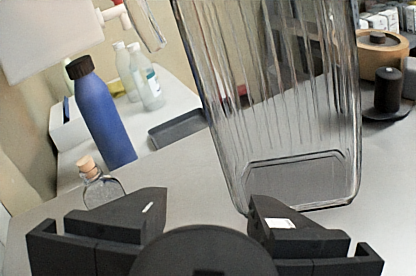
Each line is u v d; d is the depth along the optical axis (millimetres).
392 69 335
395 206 252
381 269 113
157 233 172
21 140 655
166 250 94
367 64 408
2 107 598
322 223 268
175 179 381
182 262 84
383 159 307
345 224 258
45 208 397
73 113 923
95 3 1217
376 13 1377
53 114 977
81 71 602
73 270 115
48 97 1133
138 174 410
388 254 216
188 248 92
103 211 154
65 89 1311
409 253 207
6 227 410
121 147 692
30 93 884
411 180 269
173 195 357
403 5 1436
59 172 802
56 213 382
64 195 412
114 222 126
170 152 433
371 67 406
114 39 1312
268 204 188
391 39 427
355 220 257
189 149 427
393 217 244
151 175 401
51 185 750
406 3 1550
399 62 389
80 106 633
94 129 657
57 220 369
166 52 1425
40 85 1063
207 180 364
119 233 124
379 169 298
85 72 607
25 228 369
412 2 1459
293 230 133
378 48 392
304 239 123
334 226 260
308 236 126
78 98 625
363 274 113
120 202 171
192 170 387
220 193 340
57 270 115
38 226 122
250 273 82
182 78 1504
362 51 404
